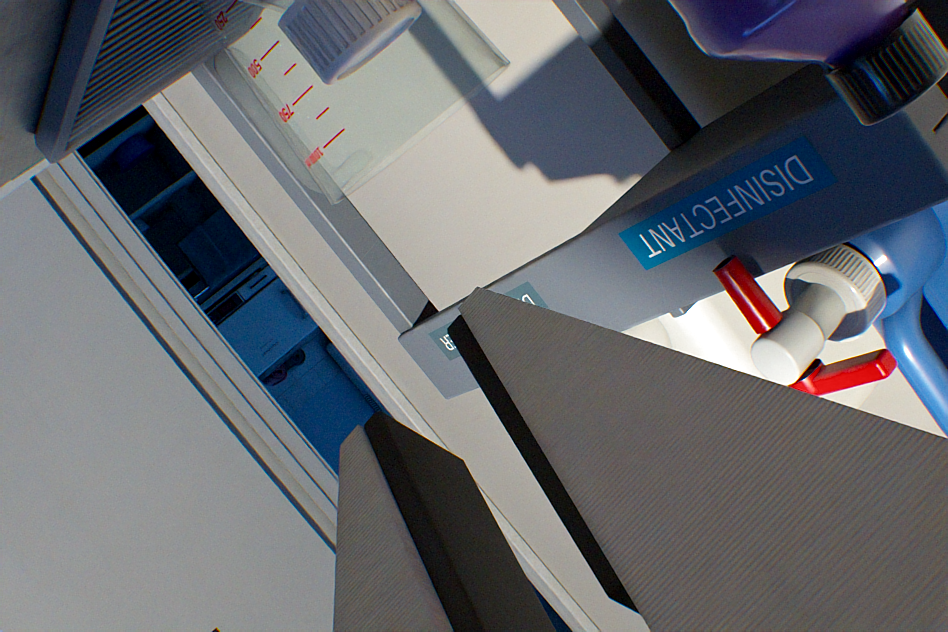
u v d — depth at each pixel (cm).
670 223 58.9
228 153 177.6
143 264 266.2
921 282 58.3
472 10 118.3
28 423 246.1
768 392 6.5
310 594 262.3
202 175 185.6
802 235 53.1
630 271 63.7
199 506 256.7
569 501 7.5
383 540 8.5
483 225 141.6
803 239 53.2
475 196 138.9
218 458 260.1
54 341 251.0
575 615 191.1
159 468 254.9
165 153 541.4
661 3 100.5
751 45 31.9
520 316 8.7
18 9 54.5
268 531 261.4
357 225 86.6
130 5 59.8
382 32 27.4
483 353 8.9
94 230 261.8
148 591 249.5
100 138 504.1
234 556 257.7
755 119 83.9
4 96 64.4
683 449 6.7
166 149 537.7
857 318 56.6
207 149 181.9
